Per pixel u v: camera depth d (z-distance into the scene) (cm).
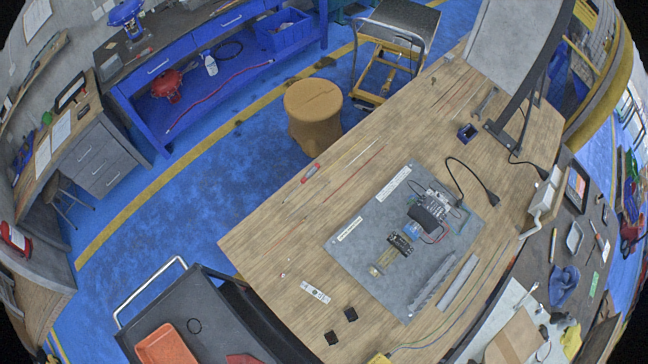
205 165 187.8
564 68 252.4
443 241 73.0
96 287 143.7
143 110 192.6
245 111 208.8
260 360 65.3
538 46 53.3
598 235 72.9
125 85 125.3
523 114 96.8
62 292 123.9
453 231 72.3
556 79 237.5
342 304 68.4
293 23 218.7
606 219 76.4
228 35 232.3
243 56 214.4
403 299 66.3
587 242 74.7
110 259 154.6
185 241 162.7
